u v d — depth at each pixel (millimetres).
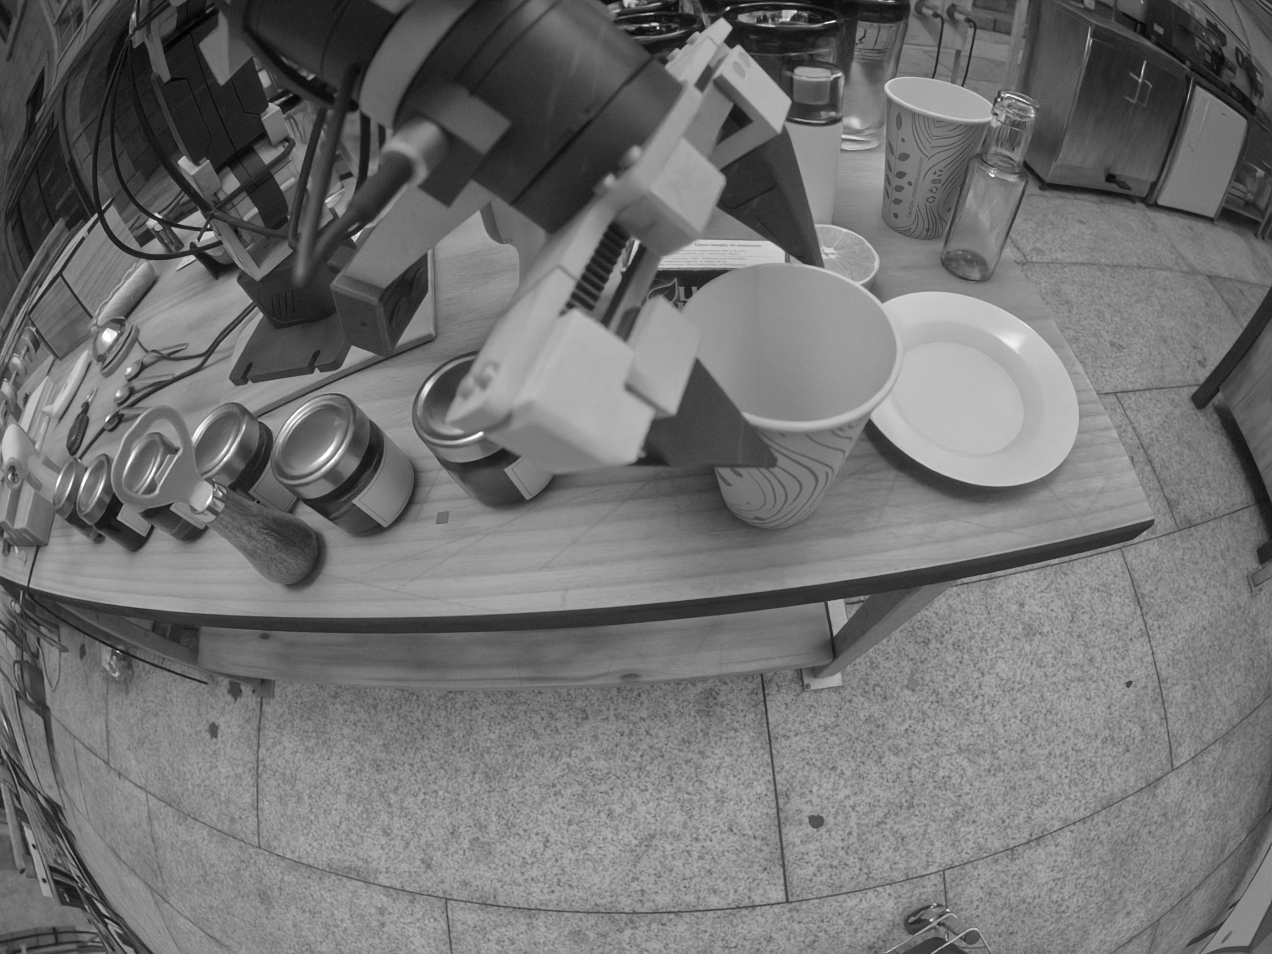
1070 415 250
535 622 254
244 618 257
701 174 108
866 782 868
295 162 284
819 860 800
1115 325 1381
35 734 669
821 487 219
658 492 275
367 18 73
